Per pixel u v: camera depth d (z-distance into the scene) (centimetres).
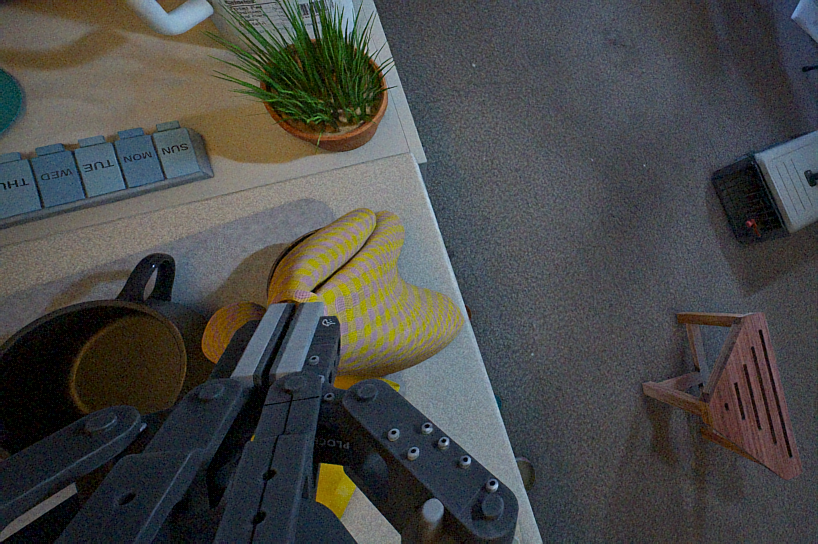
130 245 35.1
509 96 150.0
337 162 51.1
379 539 36.7
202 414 10.6
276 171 48.6
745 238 165.9
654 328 150.1
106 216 42.6
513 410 127.9
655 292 153.3
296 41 39.6
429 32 144.7
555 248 143.7
